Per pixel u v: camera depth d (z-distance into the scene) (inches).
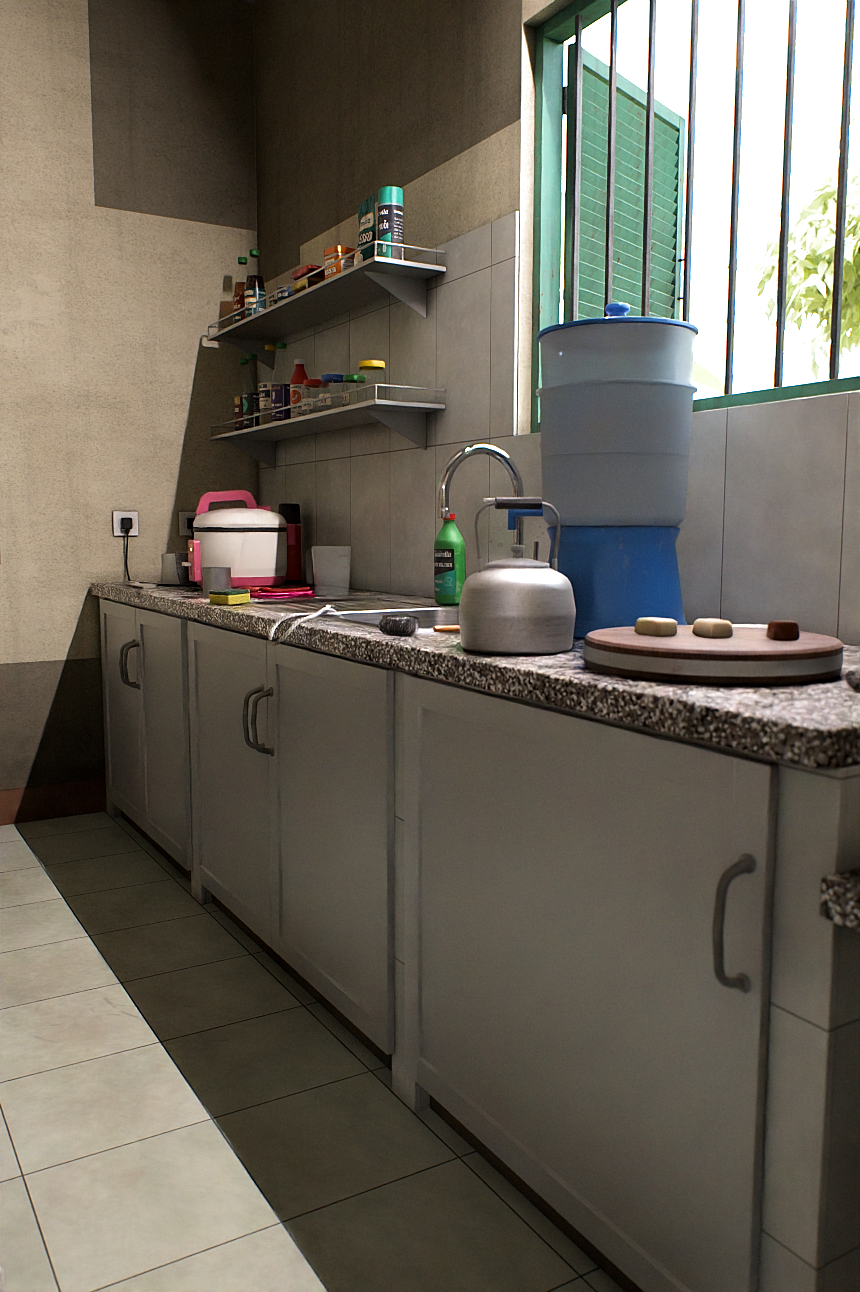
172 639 108.76
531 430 94.37
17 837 129.29
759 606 70.34
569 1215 53.20
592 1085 51.44
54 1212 58.52
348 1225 57.45
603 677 50.40
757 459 69.78
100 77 131.67
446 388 103.12
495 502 60.79
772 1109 41.78
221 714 96.61
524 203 91.83
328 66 122.37
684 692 45.82
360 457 120.06
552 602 58.91
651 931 47.06
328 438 127.16
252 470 147.14
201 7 137.24
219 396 143.64
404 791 65.95
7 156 127.08
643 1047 47.98
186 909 104.96
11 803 134.78
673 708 43.98
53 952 94.30
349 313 120.42
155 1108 68.99
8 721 133.59
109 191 133.57
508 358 93.77
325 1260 54.70
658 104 102.72
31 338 130.51
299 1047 77.11
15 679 133.53
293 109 131.50
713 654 47.60
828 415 64.74
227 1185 60.93
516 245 91.93
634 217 101.49
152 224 136.74
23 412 130.88
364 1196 59.94
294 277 118.41
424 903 65.15
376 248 107.21
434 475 106.03
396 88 109.04
